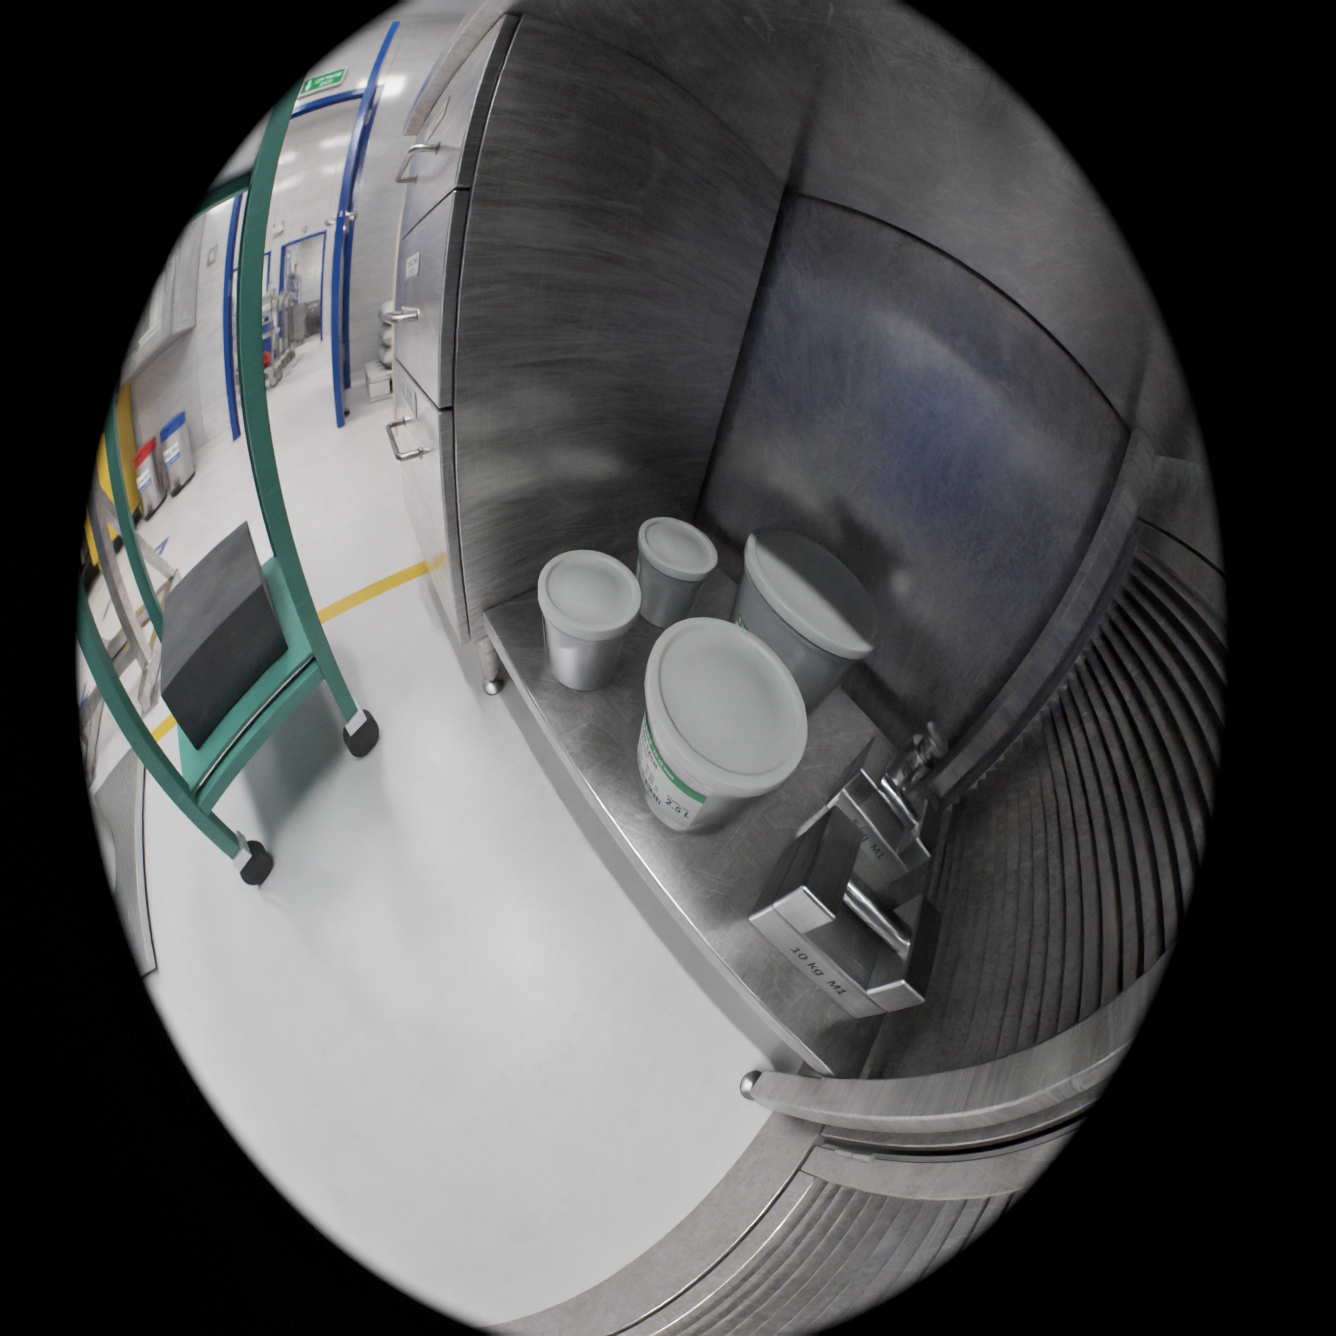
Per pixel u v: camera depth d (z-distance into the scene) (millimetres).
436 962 348
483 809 511
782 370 553
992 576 390
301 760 420
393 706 559
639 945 449
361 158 608
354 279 1221
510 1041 317
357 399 1527
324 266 2840
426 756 529
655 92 172
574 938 434
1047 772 261
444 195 177
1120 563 172
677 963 443
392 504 927
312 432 1173
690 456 658
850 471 532
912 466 447
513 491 427
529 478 435
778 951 308
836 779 470
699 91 176
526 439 398
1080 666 252
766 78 121
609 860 521
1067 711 256
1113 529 158
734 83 146
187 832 182
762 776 282
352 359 1574
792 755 303
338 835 387
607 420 472
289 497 823
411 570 778
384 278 1398
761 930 314
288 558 256
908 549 496
